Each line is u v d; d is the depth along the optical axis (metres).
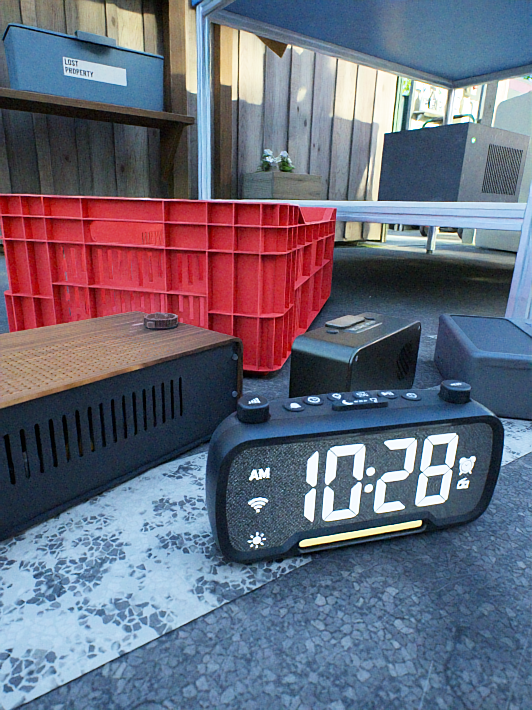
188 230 0.549
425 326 0.876
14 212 0.598
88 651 0.218
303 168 2.400
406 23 1.575
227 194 2.114
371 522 0.288
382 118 2.605
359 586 0.263
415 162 1.437
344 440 0.265
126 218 0.563
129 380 0.336
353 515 0.284
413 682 0.210
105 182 1.884
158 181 1.989
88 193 1.847
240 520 0.262
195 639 0.227
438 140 1.362
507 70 2.029
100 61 1.503
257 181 2.085
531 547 0.299
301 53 2.218
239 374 0.430
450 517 0.307
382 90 2.551
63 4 1.647
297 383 0.440
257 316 0.546
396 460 0.280
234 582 0.261
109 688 0.203
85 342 0.384
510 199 1.502
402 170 1.480
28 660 0.213
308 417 0.268
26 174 1.724
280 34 1.653
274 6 1.479
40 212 0.589
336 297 1.137
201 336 0.412
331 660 0.219
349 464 0.271
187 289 0.572
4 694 0.198
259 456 0.252
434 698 0.203
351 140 2.521
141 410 0.351
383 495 0.285
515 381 0.470
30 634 0.225
